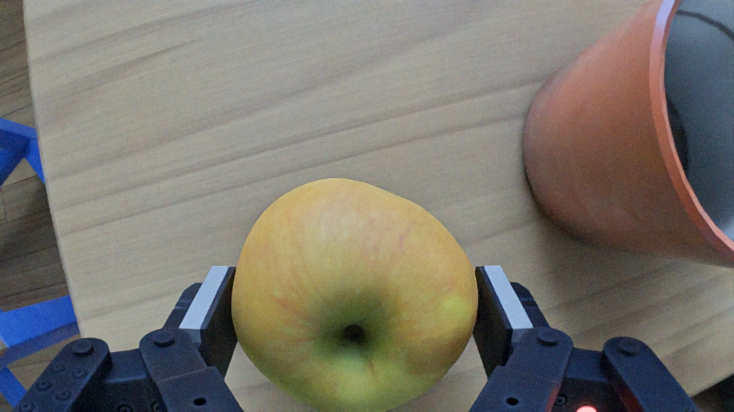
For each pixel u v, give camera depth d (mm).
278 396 193
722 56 147
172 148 195
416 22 198
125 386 110
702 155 180
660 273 197
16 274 927
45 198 933
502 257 196
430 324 129
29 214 932
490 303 138
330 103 197
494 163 197
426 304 129
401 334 130
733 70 147
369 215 133
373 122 197
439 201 196
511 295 136
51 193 194
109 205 194
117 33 197
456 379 194
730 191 157
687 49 158
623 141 118
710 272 197
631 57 112
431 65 198
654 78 102
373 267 127
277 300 128
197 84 196
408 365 133
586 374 109
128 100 196
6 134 731
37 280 928
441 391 194
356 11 198
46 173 195
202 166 195
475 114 198
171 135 196
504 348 123
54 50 196
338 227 129
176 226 195
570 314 196
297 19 198
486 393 91
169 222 195
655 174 108
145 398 112
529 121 189
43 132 195
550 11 199
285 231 131
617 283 196
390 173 196
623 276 196
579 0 200
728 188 159
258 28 197
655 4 108
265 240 133
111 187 195
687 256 122
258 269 132
